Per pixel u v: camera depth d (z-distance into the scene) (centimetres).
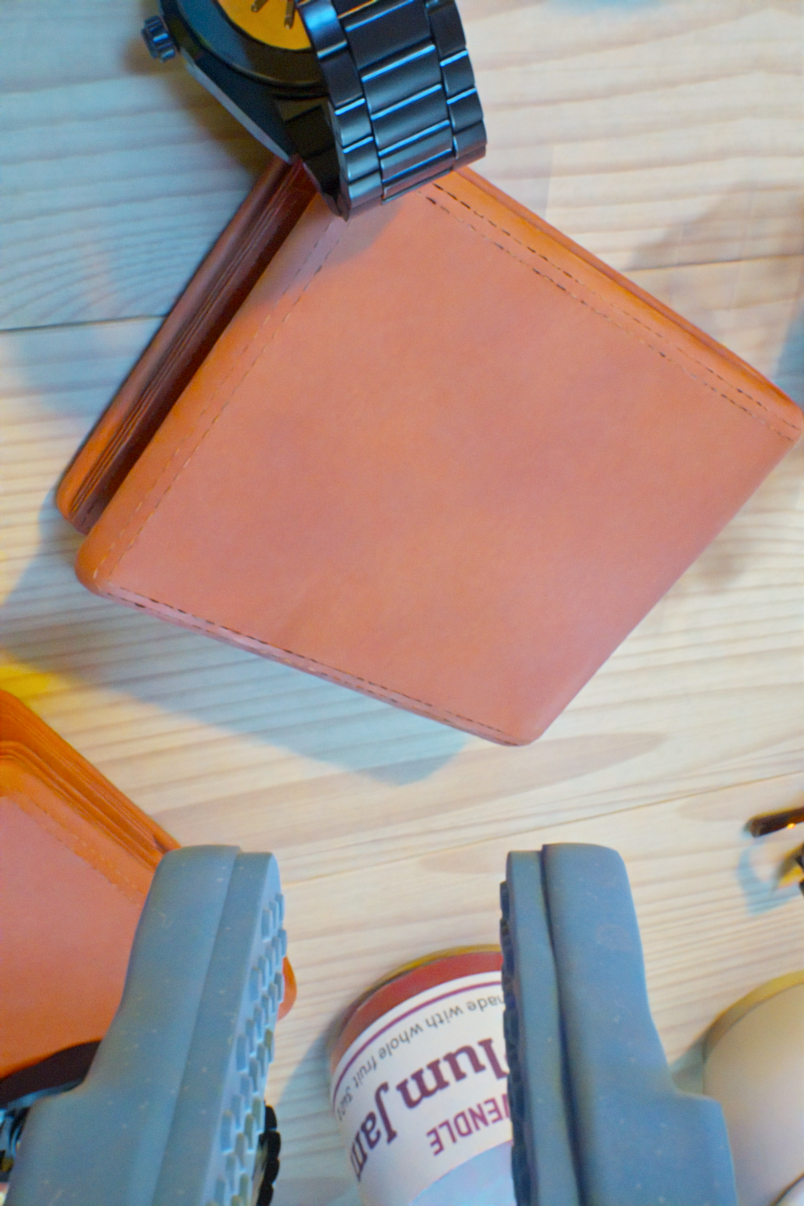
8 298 23.8
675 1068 47.7
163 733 30.9
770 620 35.3
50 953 29.4
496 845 37.1
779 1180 41.4
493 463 25.4
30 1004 30.1
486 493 25.7
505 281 23.1
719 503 27.8
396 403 23.9
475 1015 36.7
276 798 33.3
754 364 30.1
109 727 30.3
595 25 24.3
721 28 25.1
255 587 25.3
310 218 21.7
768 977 46.0
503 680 28.9
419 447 24.6
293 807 33.7
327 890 36.0
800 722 38.3
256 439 23.4
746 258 28.2
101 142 22.8
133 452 25.1
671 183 26.7
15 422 25.3
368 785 34.1
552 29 24.1
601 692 34.9
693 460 26.9
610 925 12.0
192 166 23.5
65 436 25.7
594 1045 10.6
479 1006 36.9
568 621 28.5
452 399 24.2
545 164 25.6
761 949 44.8
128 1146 9.7
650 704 35.7
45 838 27.5
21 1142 9.9
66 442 25.8
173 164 23.4
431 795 35.1
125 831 30.9
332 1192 45.2
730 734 37.6
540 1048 10.7
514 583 27.3
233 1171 10.4
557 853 13.0
